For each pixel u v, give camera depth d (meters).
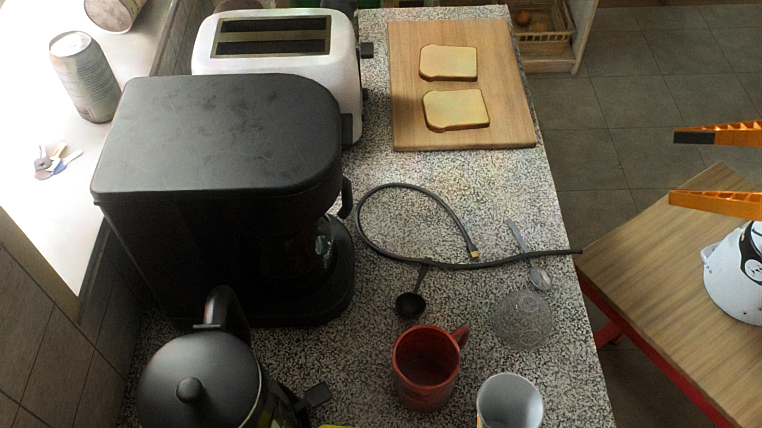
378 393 0.793
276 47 0.957
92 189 0.614
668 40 2.677
